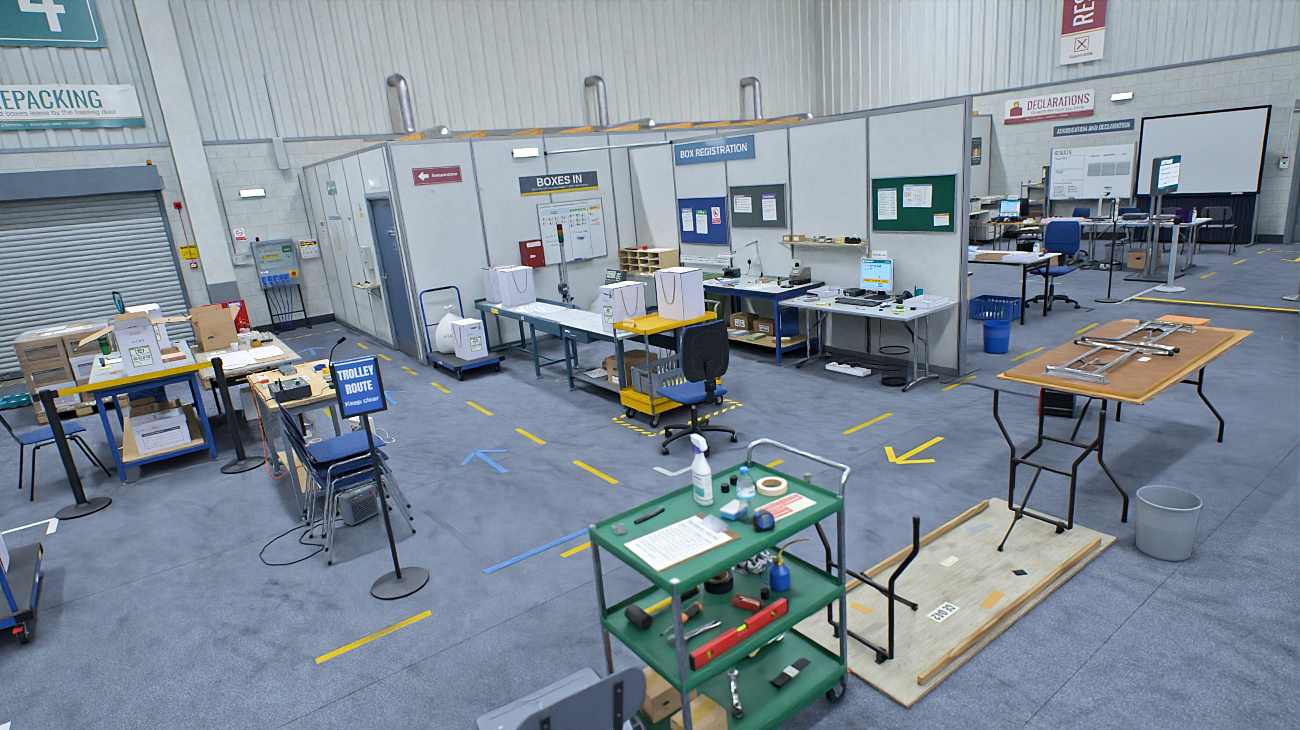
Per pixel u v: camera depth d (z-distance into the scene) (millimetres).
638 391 6222
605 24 15034
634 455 5432
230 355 6675
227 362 6379
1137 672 2814
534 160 9210
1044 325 8147
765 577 2720
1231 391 5655
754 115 17394
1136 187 13338
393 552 3862
